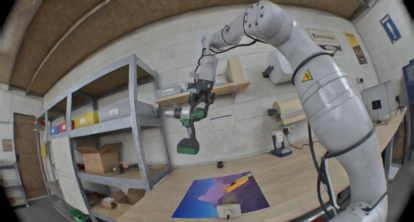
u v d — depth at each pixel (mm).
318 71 126
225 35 351
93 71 1270
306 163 513
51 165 730
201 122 1055
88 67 1298
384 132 261
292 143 961
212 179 667
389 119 396
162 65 1165
